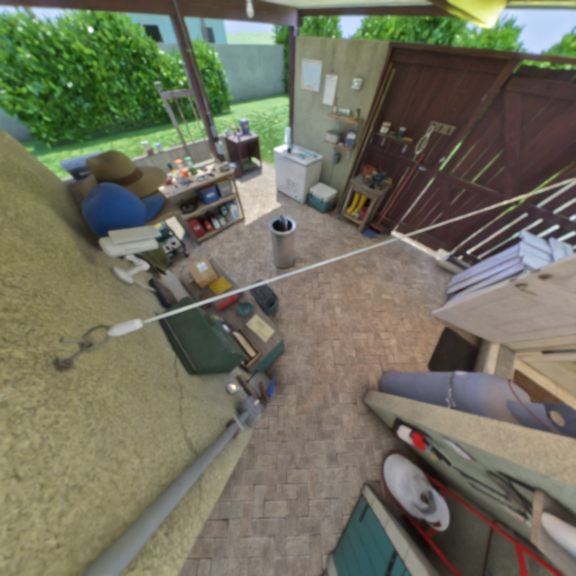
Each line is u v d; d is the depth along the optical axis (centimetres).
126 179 61.3
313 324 210.1
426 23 554.9
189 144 334.9
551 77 126.1
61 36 414.9
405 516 119.5
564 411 68.6
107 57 469.3
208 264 139.1
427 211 247.5
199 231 268.5
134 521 13.6
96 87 479.1
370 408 163.7
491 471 68.3
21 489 11.3
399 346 198.1
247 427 48.7
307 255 273.0
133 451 19.2
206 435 31.4
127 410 22.3
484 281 191.5
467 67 147.6
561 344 143.6
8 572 9.0
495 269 185.5
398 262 271.2
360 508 121.0
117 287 43.5
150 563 13.6
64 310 25.0
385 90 194.3
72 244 39.4
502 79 136.9
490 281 180.6
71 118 477.5
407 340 202.0
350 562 99.9
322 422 156.9
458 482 109.5
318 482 135.0
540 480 49.1
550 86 127.0
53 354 19.4
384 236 305.0
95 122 509.8
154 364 34.2
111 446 17.7
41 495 11.8
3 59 377.0
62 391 17.3
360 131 237.8
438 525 103.6
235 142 352.6
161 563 14.2
